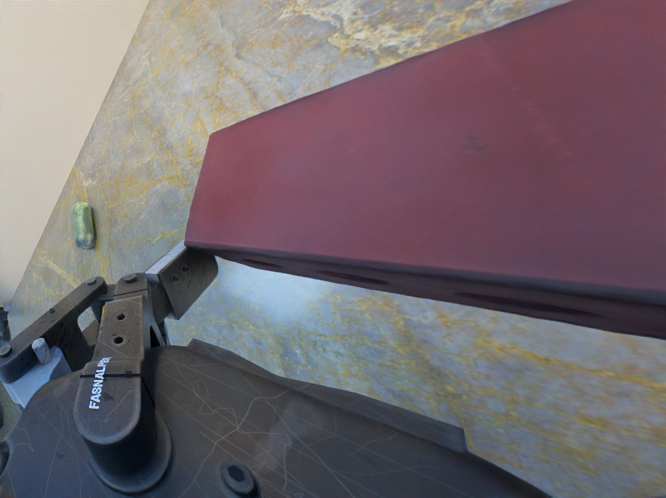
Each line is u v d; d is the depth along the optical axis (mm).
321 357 233
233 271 313
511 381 158
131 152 537
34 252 922
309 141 63
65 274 687
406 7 228
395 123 50
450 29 205
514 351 159
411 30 223
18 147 691
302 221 60
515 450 153
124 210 521
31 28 550
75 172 754
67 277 674
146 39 569
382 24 240
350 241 52
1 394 2850
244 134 80
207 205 86
